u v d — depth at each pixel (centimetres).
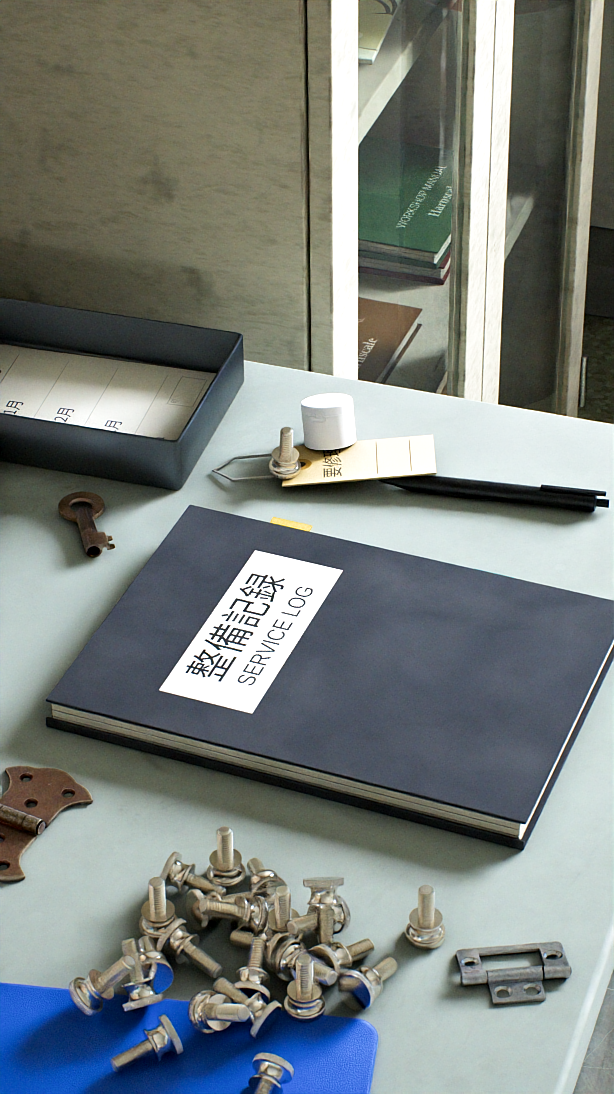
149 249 167.2
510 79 202.8
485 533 145.7
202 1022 114.2
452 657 133.9
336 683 132.3
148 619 136.8
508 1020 115.7
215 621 136.6
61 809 127.0
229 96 158.6
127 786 128.7
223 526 143.5
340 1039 114.6
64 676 133.0
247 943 118.7
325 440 150.8
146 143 162.6
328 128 157.8
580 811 126.8
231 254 165.4
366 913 121.3
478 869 123.6
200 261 166.5
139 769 129.7
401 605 137.5
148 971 116.4
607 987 122.1
